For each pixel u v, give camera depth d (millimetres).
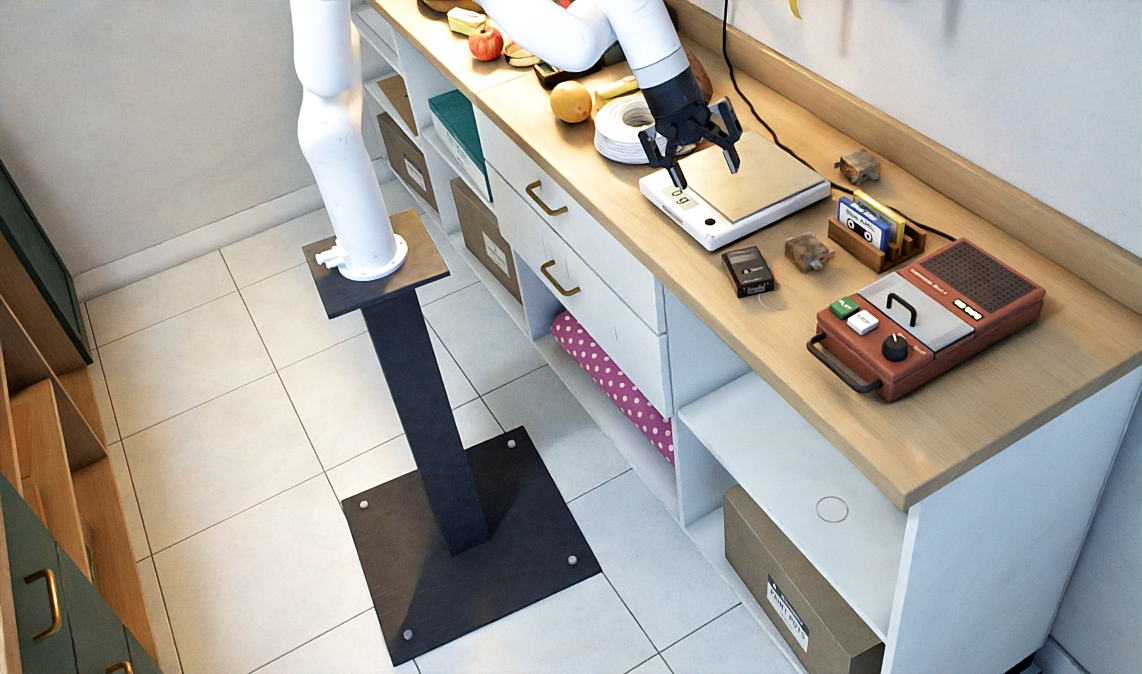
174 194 3106
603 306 1910
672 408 1854
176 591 2267
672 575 2143
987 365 1286
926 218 1526
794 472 1715
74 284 3089
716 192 1575
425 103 2712
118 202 3031
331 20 1408
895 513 1628
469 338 2797
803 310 1405
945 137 1540
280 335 2905
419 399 1909
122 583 2166
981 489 1283
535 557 2205
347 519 2349
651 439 2232
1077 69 1274
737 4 1893
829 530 1619
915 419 1233
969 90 1455
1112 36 1209
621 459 2402
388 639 2095
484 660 2046
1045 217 1396
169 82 2913
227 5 2877
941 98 1512
